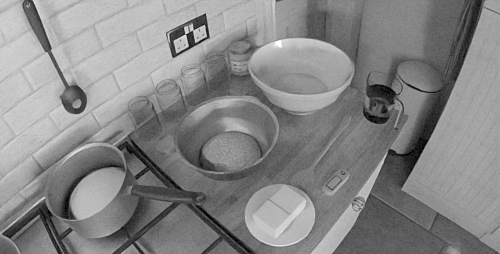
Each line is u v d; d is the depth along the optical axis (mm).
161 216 614
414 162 1741
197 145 739
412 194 1566
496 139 942
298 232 575
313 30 1683
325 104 734
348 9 1550
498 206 1069
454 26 1284
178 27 782
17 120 559
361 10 1663
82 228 538
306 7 1488
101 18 609
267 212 577
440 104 1633
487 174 1052
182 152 656
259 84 732
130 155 795
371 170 677
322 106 735
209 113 751
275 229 550
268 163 723
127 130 834
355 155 713
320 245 781
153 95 849
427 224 1438
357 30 1754
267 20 1039
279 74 899
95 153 665
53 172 597
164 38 774
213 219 654
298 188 659
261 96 900
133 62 740
